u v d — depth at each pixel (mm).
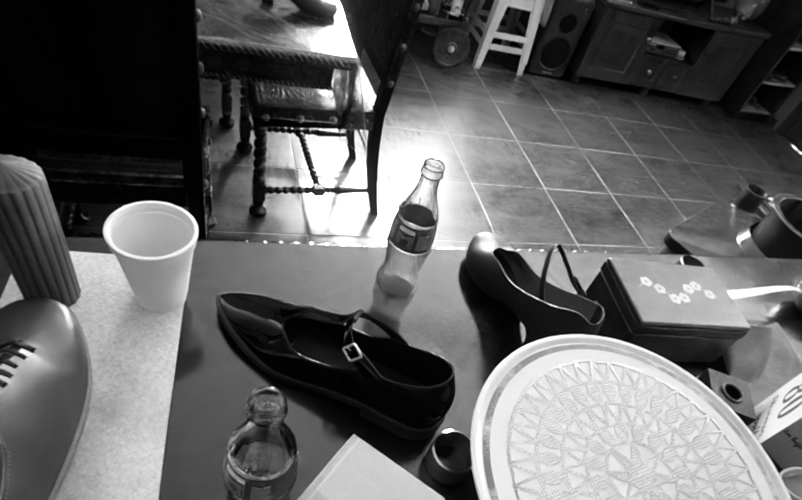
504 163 2811
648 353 527
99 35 1052
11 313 453
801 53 4071
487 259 671
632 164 3202
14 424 364
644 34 3515
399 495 339
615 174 3064
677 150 3515
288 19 1465
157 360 506
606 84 3912
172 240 532
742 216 1776
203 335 541
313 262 645
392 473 348
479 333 645
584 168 3009
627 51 3583
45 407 392
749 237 1598
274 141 2399
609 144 3288
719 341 673
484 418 430
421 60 3324
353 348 477
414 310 641
